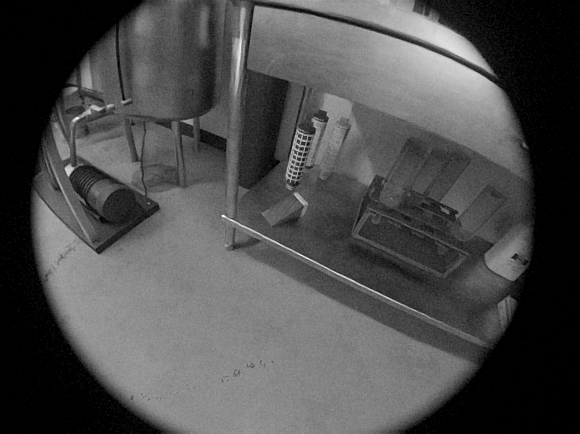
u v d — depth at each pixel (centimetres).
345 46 34.6
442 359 71.6
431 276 74.8
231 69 46.4
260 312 74.6
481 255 89.1
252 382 58.7
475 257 87.3
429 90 32.9
